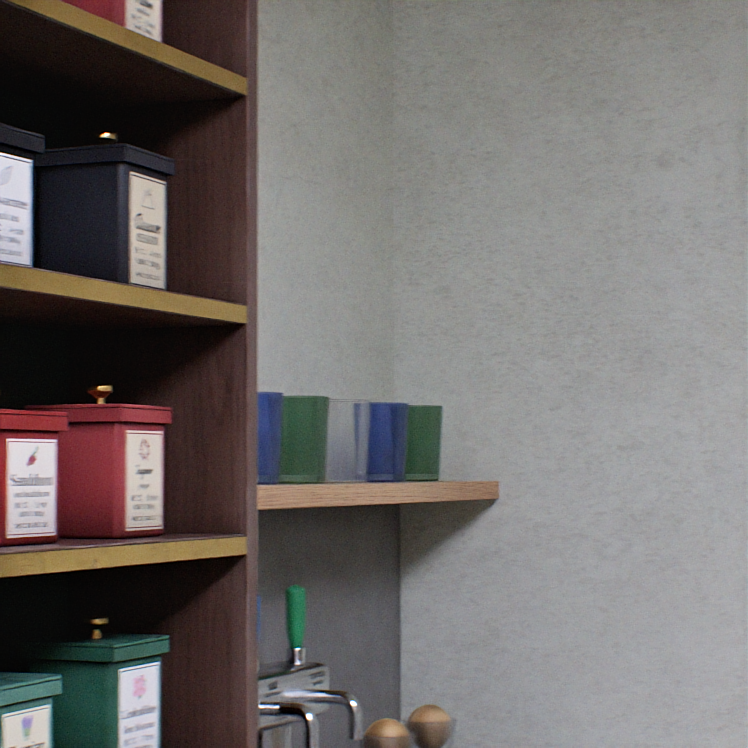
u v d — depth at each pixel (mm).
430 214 2741
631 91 2635
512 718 2662
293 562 2392
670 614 2582
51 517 1606
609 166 2642
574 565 2637
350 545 2558
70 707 1712
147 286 1766
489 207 2707
